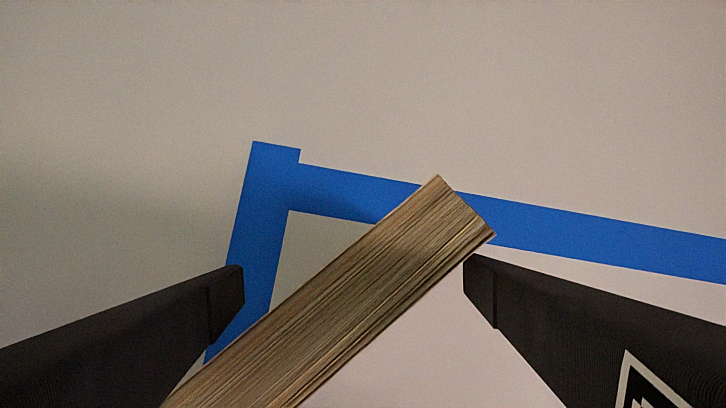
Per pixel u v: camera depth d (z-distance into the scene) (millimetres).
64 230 191
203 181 201
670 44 237
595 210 216
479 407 194
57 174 195
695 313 211
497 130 219
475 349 198
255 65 213
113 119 202
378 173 209
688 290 212
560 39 231
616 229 215
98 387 53
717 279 215
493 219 210
